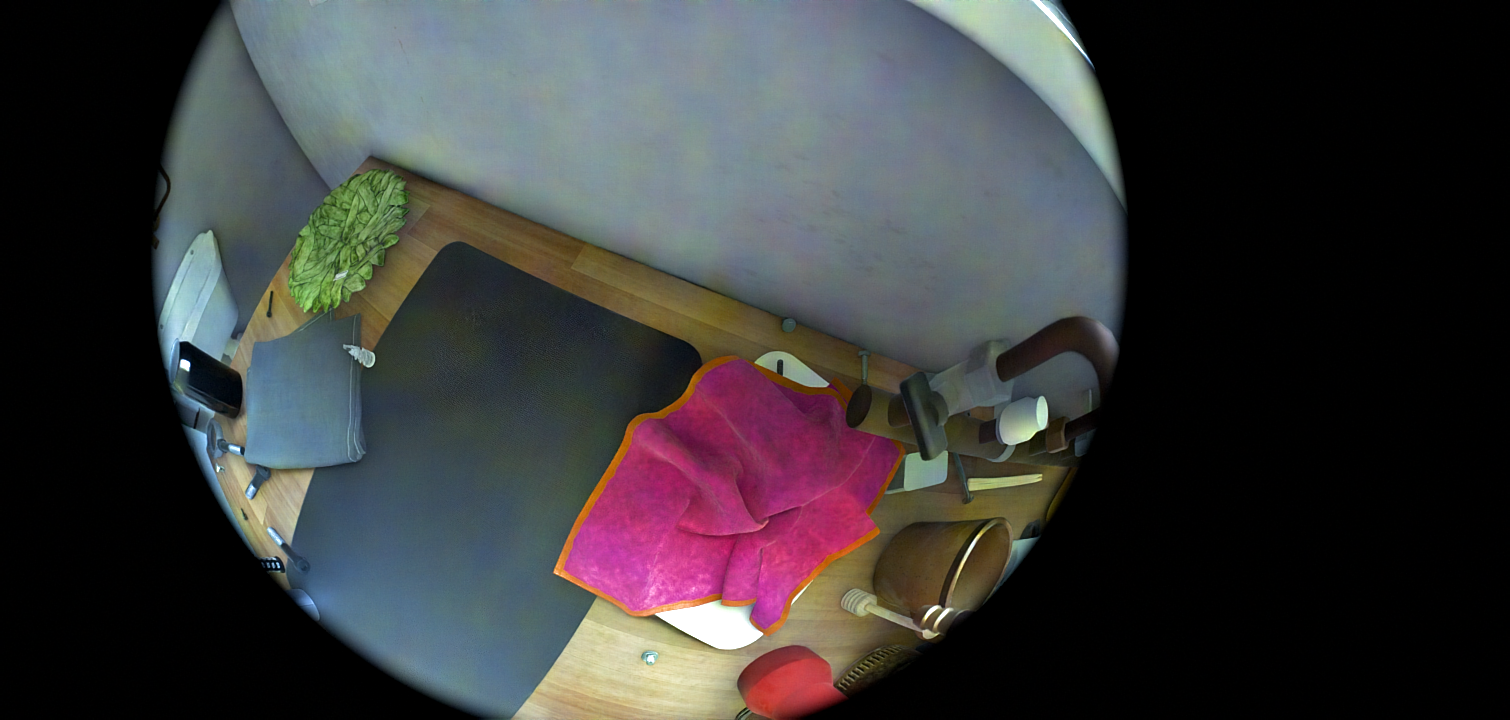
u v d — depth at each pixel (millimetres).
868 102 114
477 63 186
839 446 182
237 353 205
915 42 83
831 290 220
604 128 194
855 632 108
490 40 167
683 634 132
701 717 71
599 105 181
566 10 137
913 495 175
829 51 106
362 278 257
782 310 266
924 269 162
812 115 133
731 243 229
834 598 135
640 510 173
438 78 210
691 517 166
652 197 226
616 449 214
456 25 163
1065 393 136
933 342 206
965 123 92
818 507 165
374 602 108
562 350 253
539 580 155
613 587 144
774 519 159
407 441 202
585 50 154
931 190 126
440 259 293
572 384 239
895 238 159
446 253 297
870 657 77
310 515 138
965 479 164
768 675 85
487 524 175
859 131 127
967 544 80
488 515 179
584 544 165
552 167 245
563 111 195
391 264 290
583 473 203
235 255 471
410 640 93
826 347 255
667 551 160
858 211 160
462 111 232
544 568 161
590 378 242
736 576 141
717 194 199
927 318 191
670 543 164
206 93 234
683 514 171
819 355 252
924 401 93
